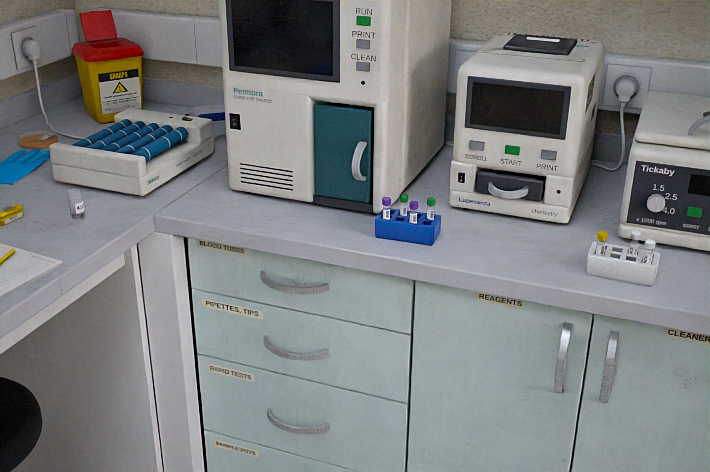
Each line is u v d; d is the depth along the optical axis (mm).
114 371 1724
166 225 1544
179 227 1535
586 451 1453
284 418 1683
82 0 2155
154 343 1675
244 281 1579
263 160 1572
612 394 1390
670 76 1665
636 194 1405
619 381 1376
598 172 1754
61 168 1642
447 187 1673
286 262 1526
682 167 1360
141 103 2046
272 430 1708
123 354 1694
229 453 1782
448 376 1496
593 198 1628
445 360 1485
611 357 1329
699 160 1349
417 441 1582
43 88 2086
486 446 1527
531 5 1754
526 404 1460
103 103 1989
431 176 1726
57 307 1428
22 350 1803
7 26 1916
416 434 1576
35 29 1979
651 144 1401
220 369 1692
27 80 2054
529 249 1427
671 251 1424
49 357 1780
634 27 1698
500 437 1508
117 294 1632
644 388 1364
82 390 1784
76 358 1750
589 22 1726
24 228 1487
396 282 1457
